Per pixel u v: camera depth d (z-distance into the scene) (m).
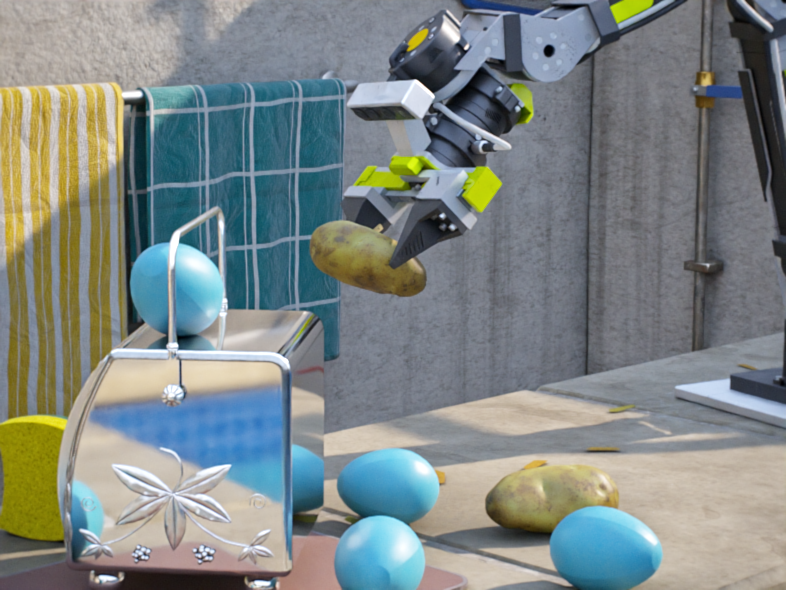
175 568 1.260
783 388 1.859
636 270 3.675
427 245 1.628
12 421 1.436
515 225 3.605
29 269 2.728
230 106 2.962
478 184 1.605
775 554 1.415
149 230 2.866
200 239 2.934
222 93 2.946
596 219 3.728
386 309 3.388
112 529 1.260
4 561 1.387
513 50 1.679
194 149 2.909
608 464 1.676
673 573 1.369
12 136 2.683
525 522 1.442
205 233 2.941
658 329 3.655
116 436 1.249
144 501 1.253
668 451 1.723
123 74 2.925
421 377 3.473
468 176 1.618
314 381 1.346
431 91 1.683
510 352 3.637
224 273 1.398
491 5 3.464
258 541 1.250
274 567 1.253
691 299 3.593
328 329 3.160
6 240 2.688
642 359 3.690
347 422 3.353
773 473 1.648
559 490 1.450
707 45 3.447
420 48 1.662
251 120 2.993
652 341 3.668
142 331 1.301
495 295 3.588
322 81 3.104
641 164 3.638
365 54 3.281
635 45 3.619
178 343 1.264
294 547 1.264
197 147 2.913
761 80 1.821
